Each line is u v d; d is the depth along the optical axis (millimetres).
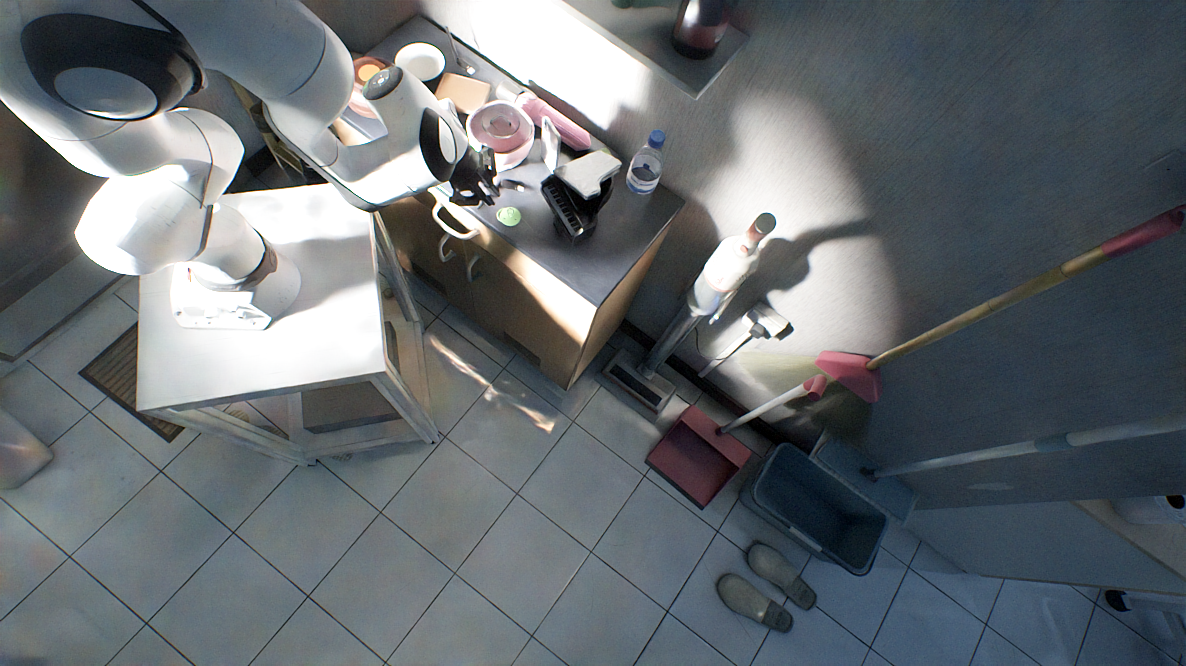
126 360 1905
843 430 1561
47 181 1596
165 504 1787
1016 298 925
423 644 1753
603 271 1247
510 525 1896
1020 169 835
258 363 1087
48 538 1721
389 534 1840
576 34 1168
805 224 1183
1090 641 2014
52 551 1711
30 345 1867
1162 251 805
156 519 1771
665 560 1922
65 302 1870
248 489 1830
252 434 1427
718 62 910
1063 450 1226
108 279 1946
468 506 1899
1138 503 1310
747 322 1538
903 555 2028
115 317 1951
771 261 1341
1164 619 2074
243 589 1739
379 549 1823
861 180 1017
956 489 1605
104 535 1740
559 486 1957
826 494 2003
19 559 1696
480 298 1771
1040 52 714
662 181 1362
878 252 1120
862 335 1343
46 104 583
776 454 1878
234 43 570
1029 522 1548
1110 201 796
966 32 745
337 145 834
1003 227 920
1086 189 802
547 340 1678
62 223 1702
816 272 1275
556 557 1882
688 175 1289
